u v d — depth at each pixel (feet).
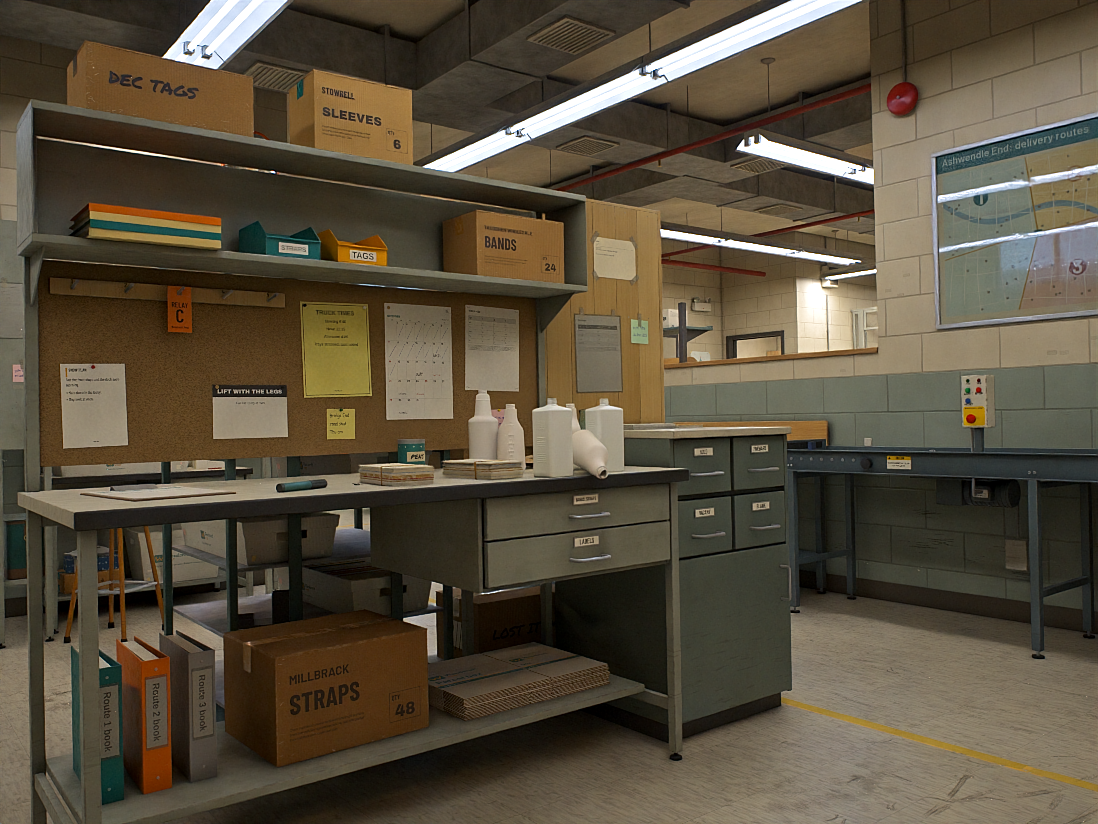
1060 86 13.495
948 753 8.713
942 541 15.015
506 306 10.123
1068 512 13.458
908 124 15.437
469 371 9.798
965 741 9.018
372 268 8.292
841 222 32.004
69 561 15.563
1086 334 13.245
